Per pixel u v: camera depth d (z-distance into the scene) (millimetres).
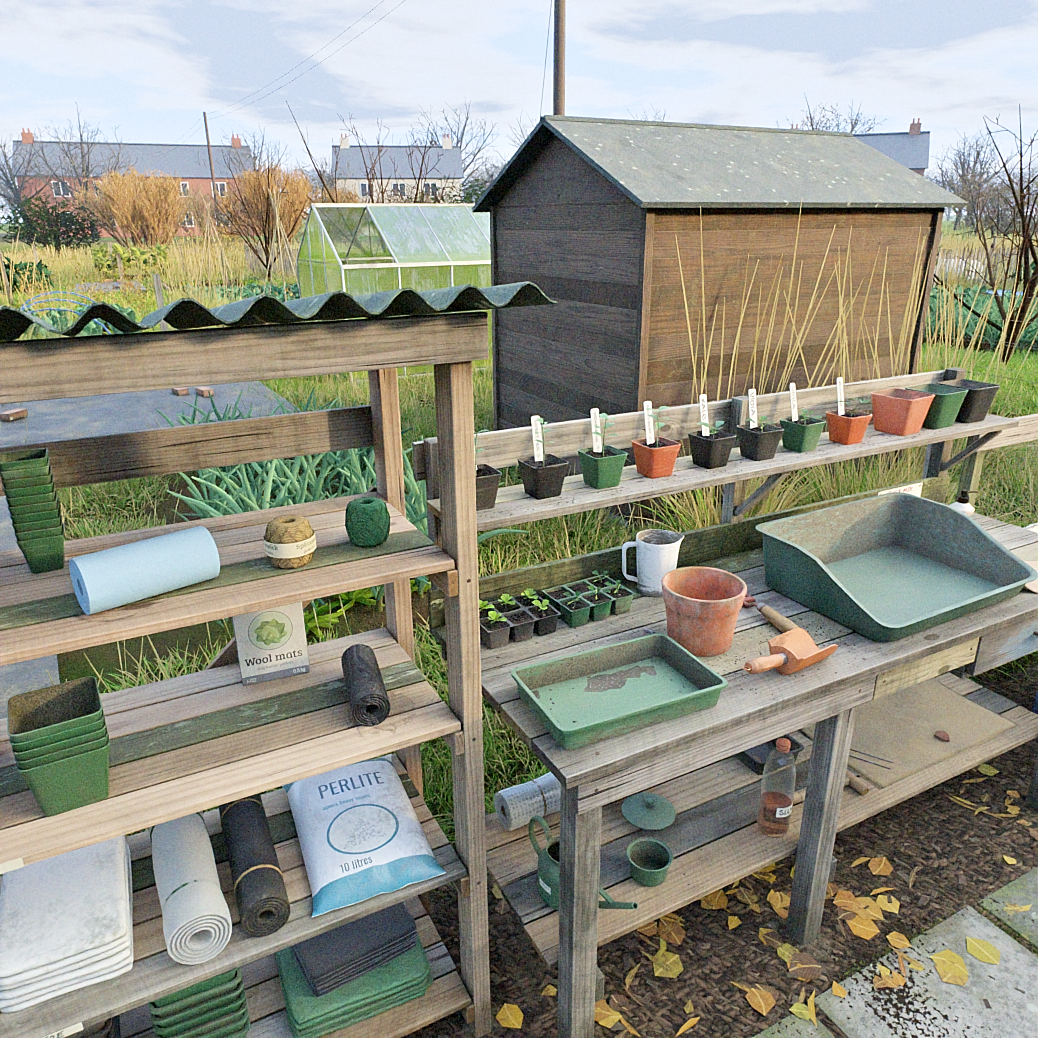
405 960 1804
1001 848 2378
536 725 1559
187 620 1225
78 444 1480
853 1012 1887
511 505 1774
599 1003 1913
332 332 1167
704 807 2165
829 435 2263
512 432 1919
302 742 1488
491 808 2484
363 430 1730
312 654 1782
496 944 2076
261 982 1839
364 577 1348
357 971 1757
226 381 1119
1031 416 2780
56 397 1029
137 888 1621
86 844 1259
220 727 1526
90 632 1174
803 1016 1876
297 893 1606
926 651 1835
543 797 2086
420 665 3344
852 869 2300
